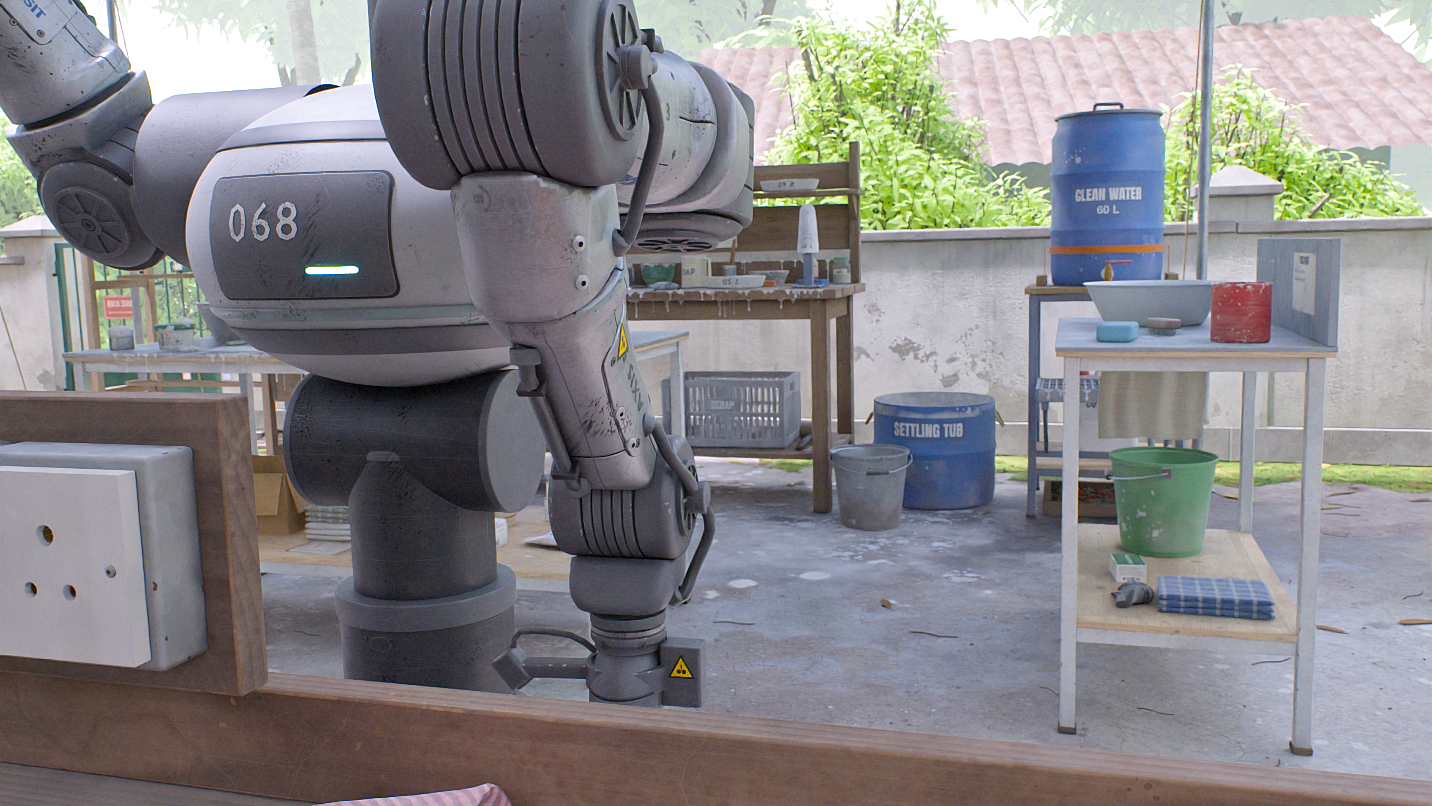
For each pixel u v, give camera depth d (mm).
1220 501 4517
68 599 457
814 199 7862
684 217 634
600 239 449
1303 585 2264
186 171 692
